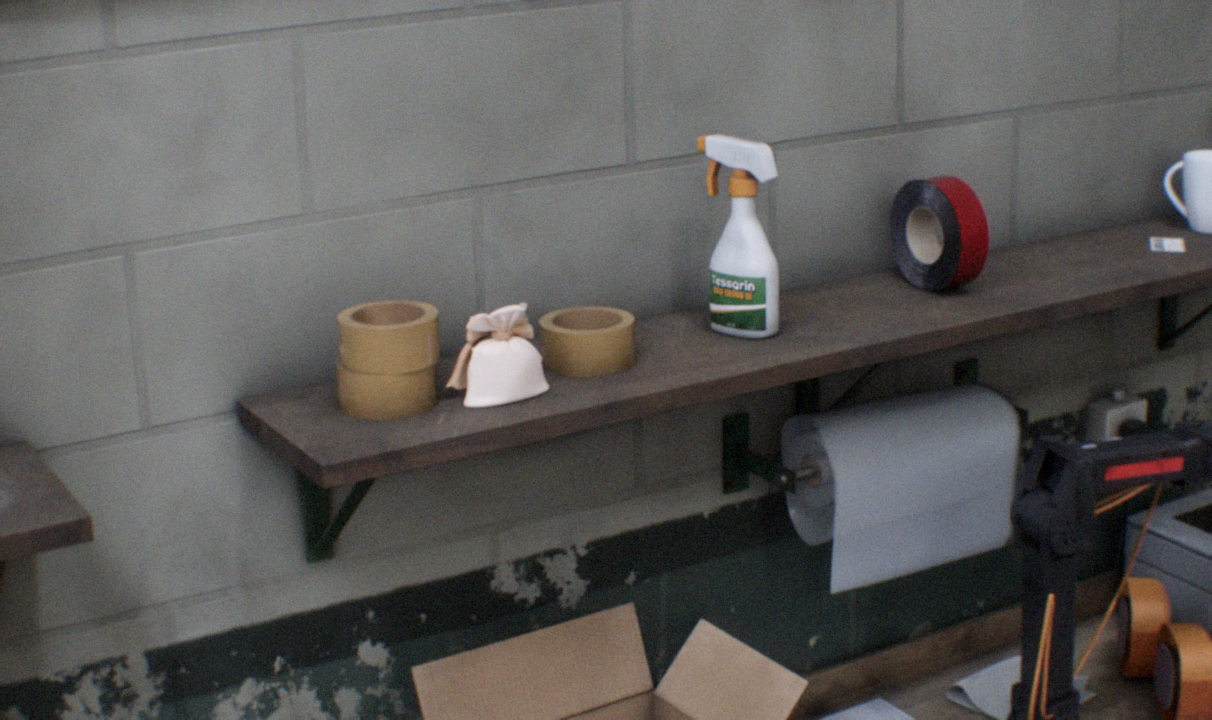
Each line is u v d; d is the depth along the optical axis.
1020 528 2.162
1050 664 2.185
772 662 2.132
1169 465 2.181
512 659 2.149
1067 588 2.159
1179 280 2.353
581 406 1.929
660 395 1.970
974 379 2.532
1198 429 2.236
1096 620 2.759
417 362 1.898
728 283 2.124
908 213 2.308
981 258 2.257
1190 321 2.663
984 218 2.247
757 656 2.153
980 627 2.650
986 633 2.661
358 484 1.908
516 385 1.936
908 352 2.137
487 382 1.928
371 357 1.887
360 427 1.885
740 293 2.118
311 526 2.061
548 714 2.162
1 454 1.833
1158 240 2.520
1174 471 2.186
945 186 2.253
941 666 2.629
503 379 1.929
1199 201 2.536
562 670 2.179
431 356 1.912
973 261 2.252
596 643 2.205
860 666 2.544
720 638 2.207
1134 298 2.316
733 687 2.152
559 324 2.079
